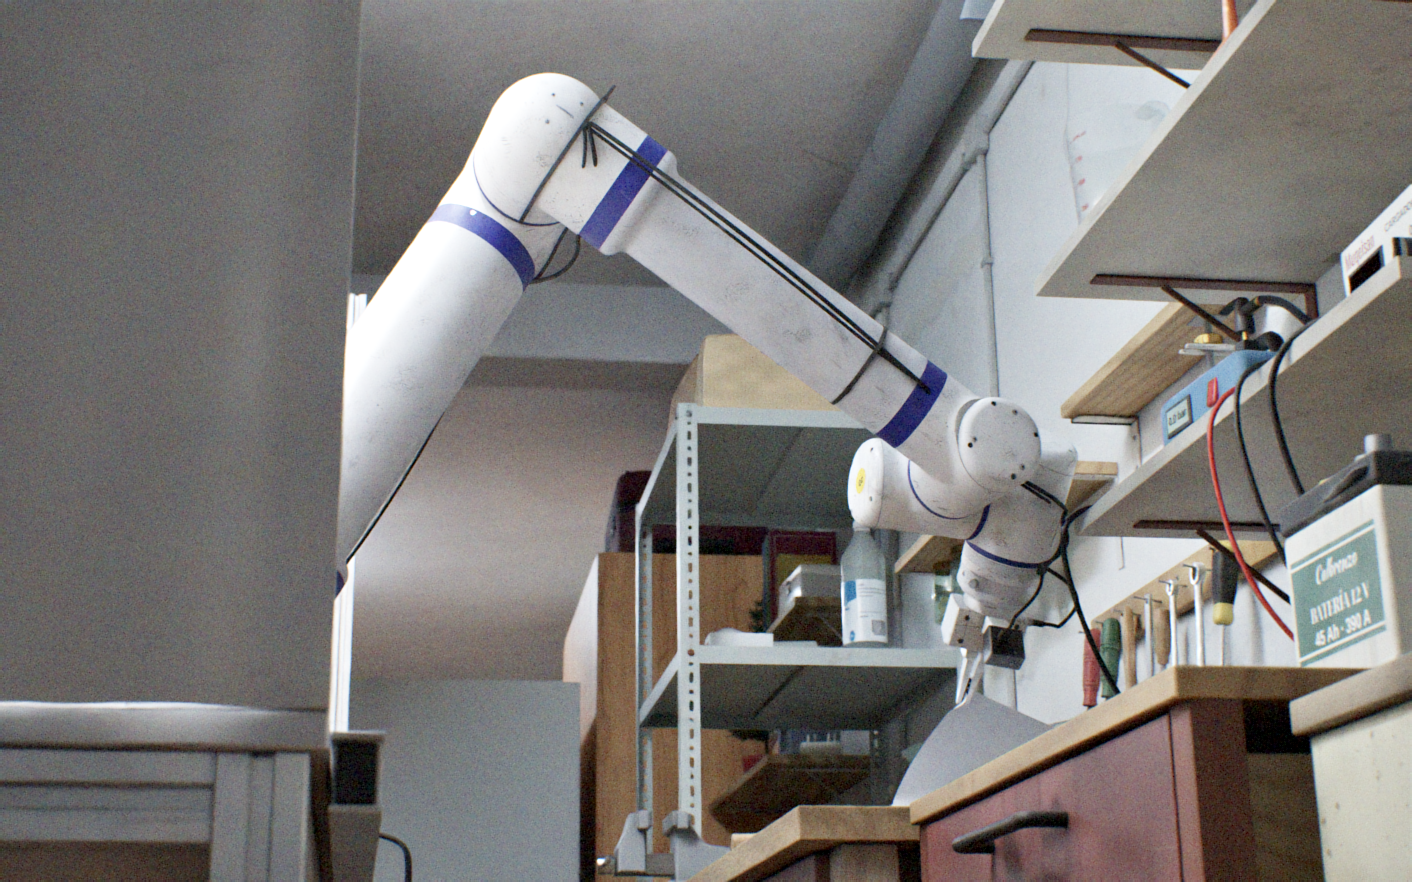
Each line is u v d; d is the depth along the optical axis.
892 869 2.184
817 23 3.822
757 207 4.635
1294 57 1.807
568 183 2.043
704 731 5.271
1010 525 2.262
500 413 6.078
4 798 1.040
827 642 4.860
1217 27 2.389
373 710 4.961
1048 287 2.339
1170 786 1.434
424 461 6.558
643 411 6.071
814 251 4.818
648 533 4.404
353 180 1.144
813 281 2.098
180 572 1.056
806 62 3.970
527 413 6.079
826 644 4.884
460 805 4.924
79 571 1.055
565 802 4.965
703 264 2.067
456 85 4.048
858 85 4.065
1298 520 1.623
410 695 4.986
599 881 5.118
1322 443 1.948
